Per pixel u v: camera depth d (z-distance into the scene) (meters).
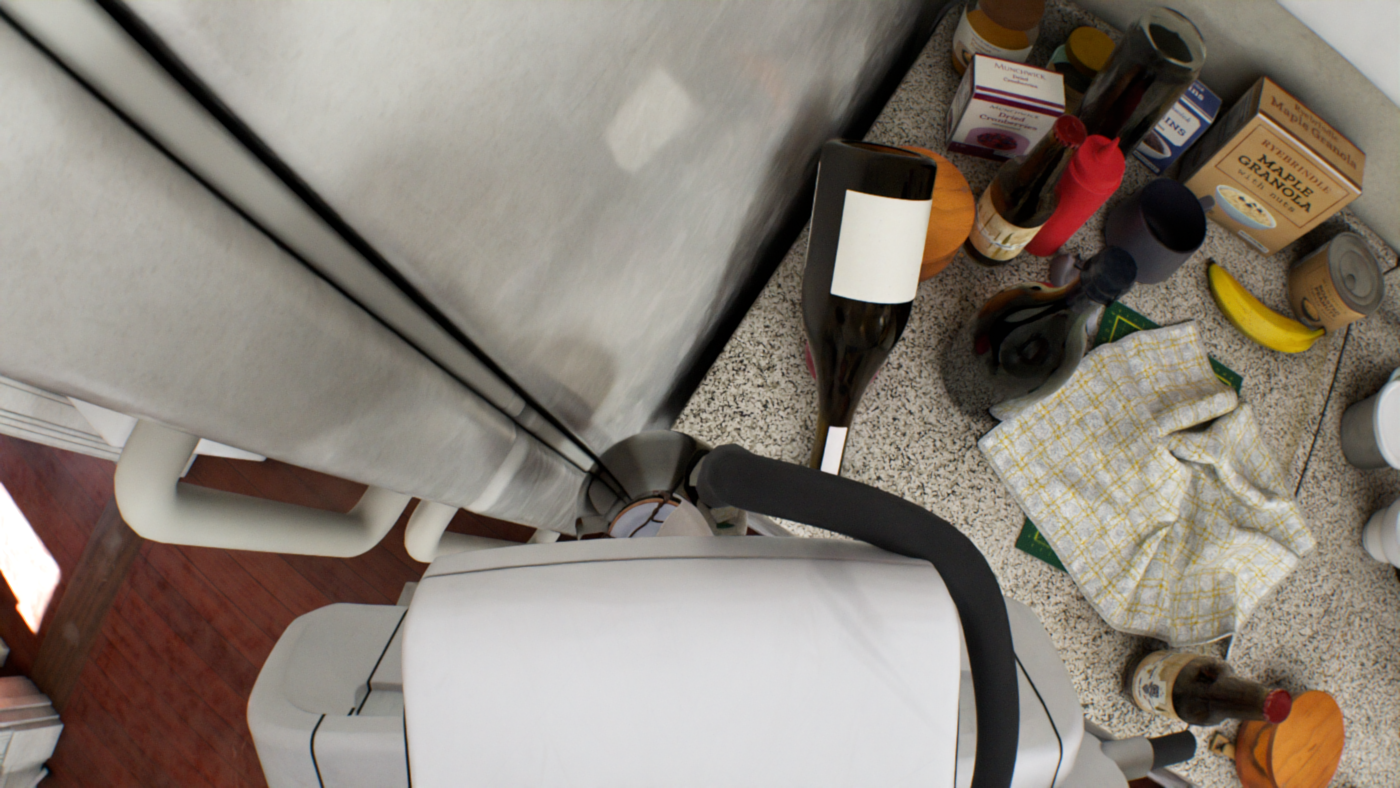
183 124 0.147
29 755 1.519
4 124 0.098
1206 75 0.705
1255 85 0.620
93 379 0.152
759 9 0.394
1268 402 0.736
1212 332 0.754
